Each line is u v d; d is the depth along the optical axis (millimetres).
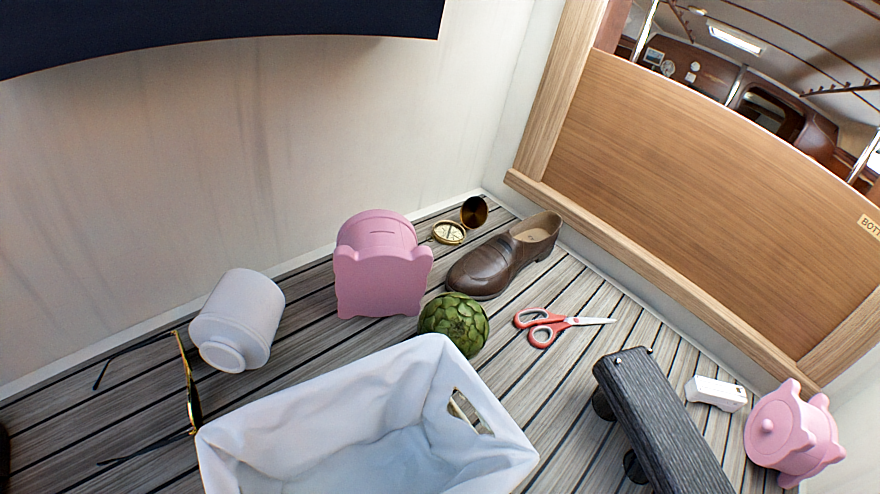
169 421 285
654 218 573
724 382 455
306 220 519
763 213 428
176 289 394
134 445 249
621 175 593
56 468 188
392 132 548
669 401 353
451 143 681
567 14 531
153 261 348
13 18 90
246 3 206
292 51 347
